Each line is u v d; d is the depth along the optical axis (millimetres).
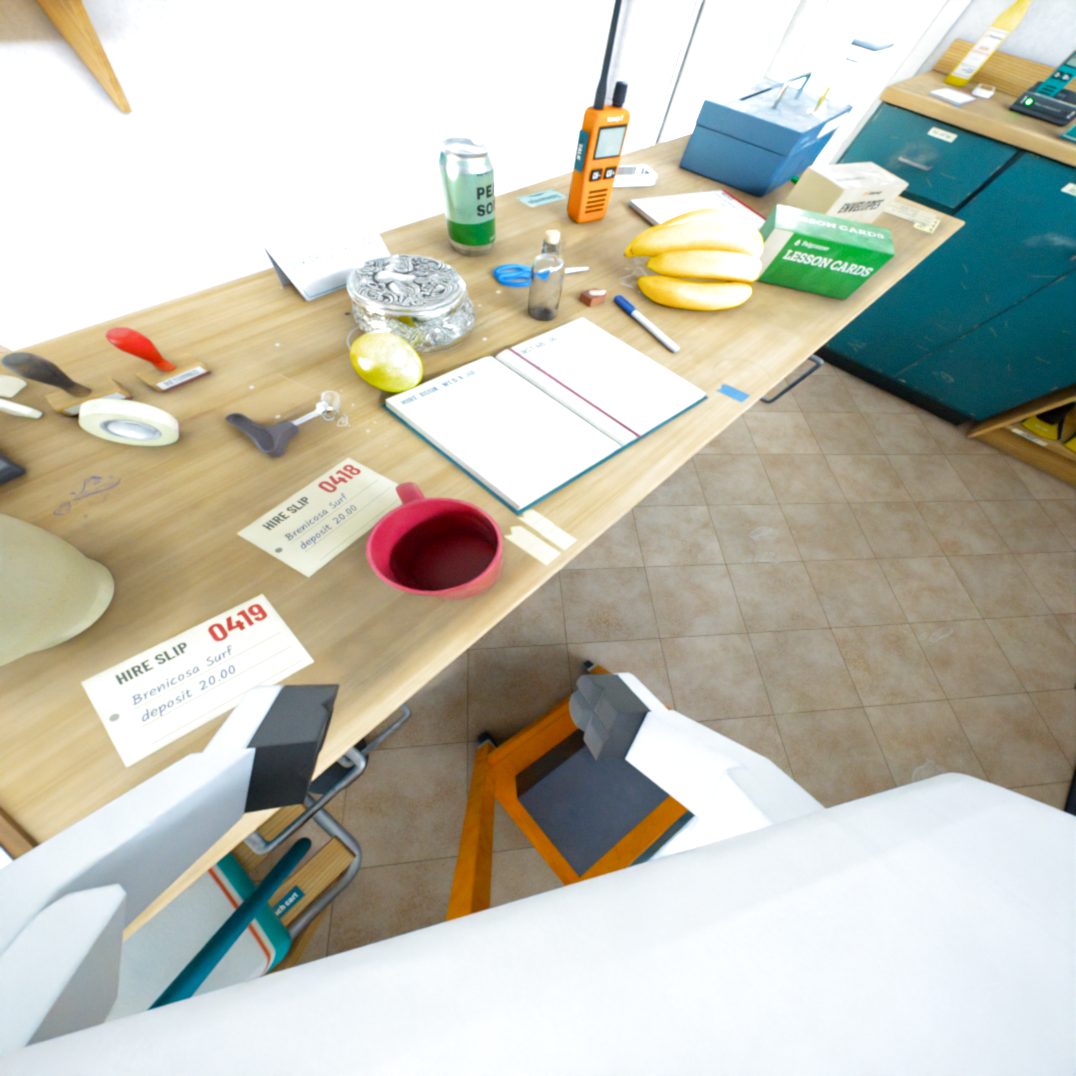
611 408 370
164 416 294
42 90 812
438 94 1294
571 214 530
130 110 891
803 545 1356
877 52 2524
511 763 799
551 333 412
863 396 1753
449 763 961
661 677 1105
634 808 705
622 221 552
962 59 1096
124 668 241
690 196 589
